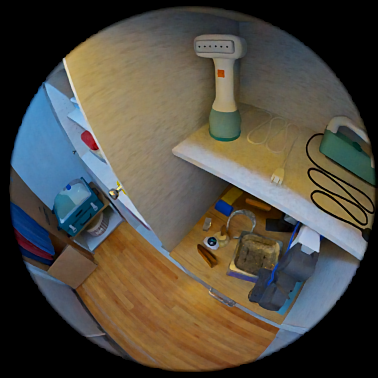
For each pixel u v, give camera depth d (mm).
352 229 223
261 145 407
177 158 464
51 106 919
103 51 157
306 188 309
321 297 340
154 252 1641
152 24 176
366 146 296
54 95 531
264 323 1039
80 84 165
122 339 996
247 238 598
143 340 1014
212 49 224
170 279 1449
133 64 215
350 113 289
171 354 914
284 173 314
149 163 385
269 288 296
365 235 192
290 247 317
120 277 1468
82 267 1351
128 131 293
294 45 272
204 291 1348
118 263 1571
